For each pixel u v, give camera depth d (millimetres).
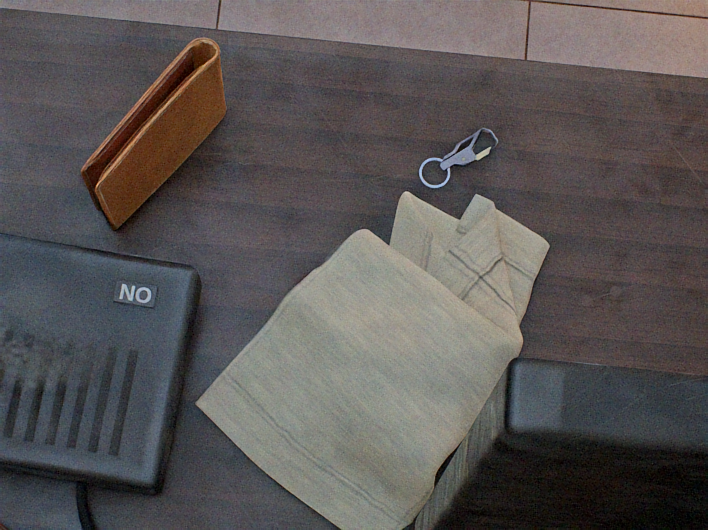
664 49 1626
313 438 950
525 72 1028
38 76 1019
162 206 1000
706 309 992
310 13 1627
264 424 957
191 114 963
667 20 1634
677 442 476
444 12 1631
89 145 1009
